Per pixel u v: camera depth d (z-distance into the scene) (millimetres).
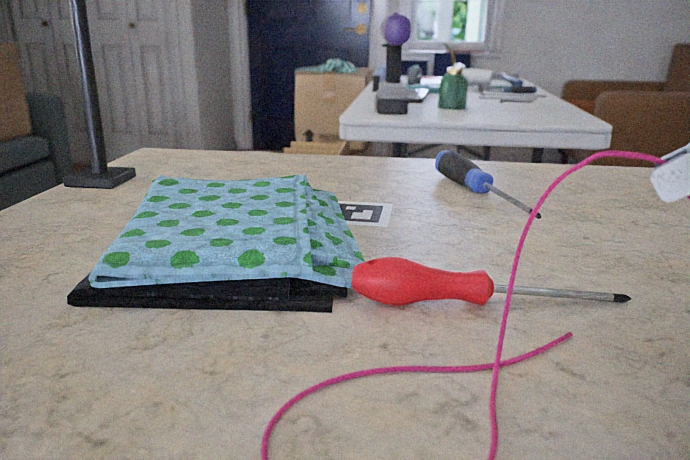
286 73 4243
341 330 360
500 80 2279
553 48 3948
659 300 406
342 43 4116
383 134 1295
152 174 722
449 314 382
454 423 277
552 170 771
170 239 418
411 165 788
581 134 1241
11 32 3661
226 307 382
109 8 3555
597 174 753
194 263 389
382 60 4103
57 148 2821
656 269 458
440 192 662
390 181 705
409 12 3978
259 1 4092
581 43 3915
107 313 377
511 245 504
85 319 369
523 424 277
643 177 741
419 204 616
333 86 2381
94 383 304
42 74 3756
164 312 379
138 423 274
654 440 268
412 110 1440
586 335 358
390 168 769
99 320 368
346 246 455
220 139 4127
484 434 270
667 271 454
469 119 1312
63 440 262
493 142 1270
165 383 305
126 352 333
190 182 561
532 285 426
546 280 435
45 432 267
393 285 375
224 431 269
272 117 4375
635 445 264
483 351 339
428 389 303
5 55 2542
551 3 3856
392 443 263
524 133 1255
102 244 493
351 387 303
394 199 632
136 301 384
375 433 269
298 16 4103
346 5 4030
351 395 297
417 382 308
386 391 300
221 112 4116
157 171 737
